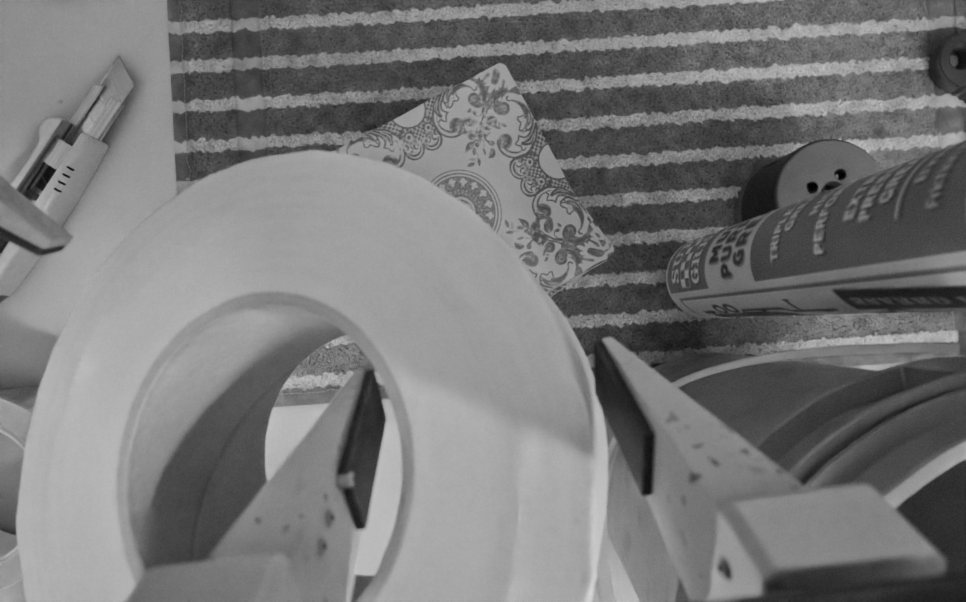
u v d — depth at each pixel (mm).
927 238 128
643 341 308
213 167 307
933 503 234
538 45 311
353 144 284
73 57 311
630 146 311
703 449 72
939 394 125
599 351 106
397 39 310
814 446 127
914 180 135
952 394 121
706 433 75
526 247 284
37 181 301
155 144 311
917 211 131
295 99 308
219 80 308
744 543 54
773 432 144
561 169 310
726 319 309
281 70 309
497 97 286
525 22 311
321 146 308
